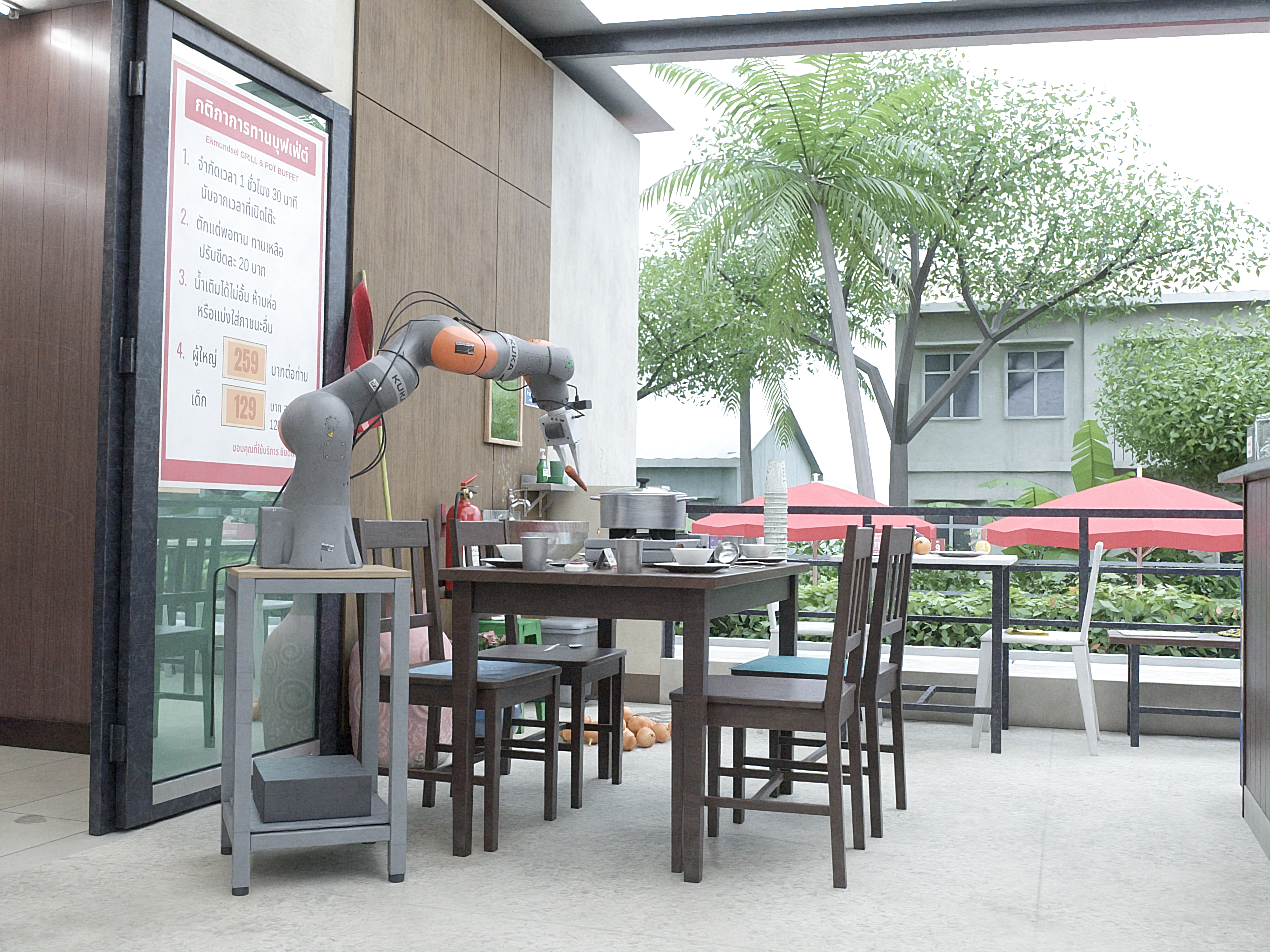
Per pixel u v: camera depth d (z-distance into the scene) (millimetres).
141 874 3073
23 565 4727
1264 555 3480
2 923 2678
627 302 7521
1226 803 4015
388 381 3245
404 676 3067
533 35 6285
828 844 3470
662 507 3624
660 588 3147
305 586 2988
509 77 5887
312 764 3216
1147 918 2827
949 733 5335
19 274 4784
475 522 4173
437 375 5229
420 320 3398
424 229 5119
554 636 5938
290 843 2960
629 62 6593
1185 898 2981
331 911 2816
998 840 3529
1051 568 5566
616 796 4045
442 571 3294
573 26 6130
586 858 3297
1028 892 3027
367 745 3406
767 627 9163
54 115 4756
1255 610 3644
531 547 3266
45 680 4674
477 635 3340
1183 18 5318
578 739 3866
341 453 3136
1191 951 2605
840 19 5810
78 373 4671
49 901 2840
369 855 3291
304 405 3126
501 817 3737
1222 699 5274
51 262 4734
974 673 5630
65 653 4647
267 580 2957
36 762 4422
